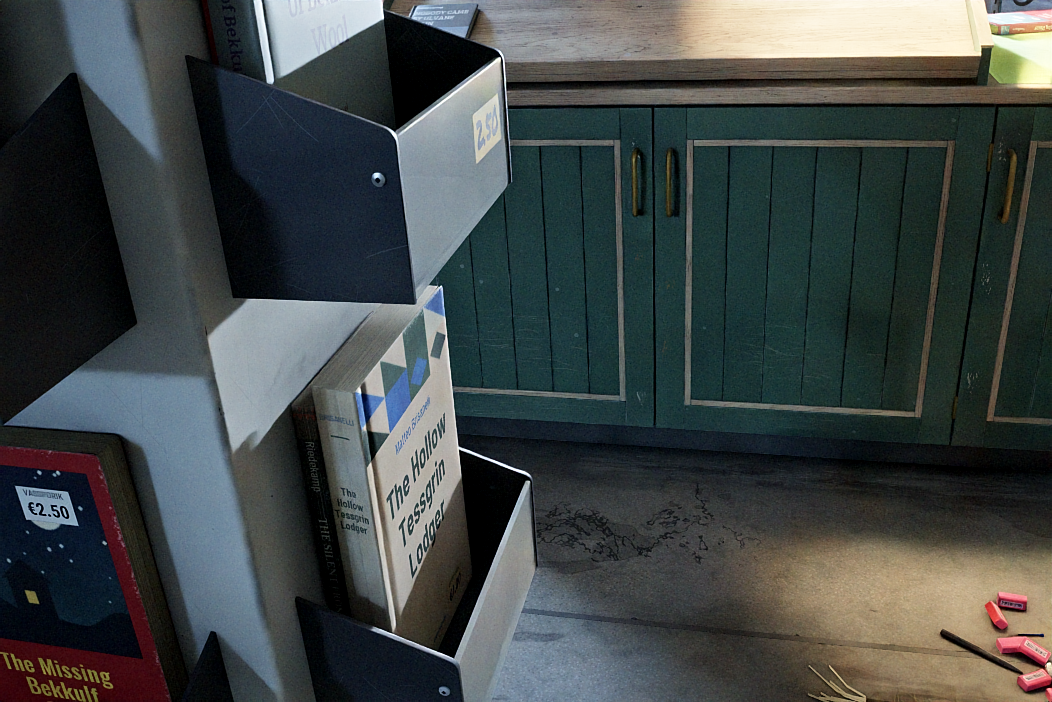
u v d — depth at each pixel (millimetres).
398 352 471
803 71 1773
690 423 2131
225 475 401
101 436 402
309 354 464
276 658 445
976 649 1625
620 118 1879
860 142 1802
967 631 1676
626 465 2201
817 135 1813
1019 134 1734
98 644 440
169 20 343
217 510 410
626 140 1894
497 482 597
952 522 1947
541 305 2092
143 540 421
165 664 440
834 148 1821
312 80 406
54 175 328
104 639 437
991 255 1837
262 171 367
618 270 2015
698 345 2053
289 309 443
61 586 429
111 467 397
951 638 1653
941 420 2002
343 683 477
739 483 2113
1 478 408
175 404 390
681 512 2032
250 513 416
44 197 324
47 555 422
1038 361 1916
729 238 1939
